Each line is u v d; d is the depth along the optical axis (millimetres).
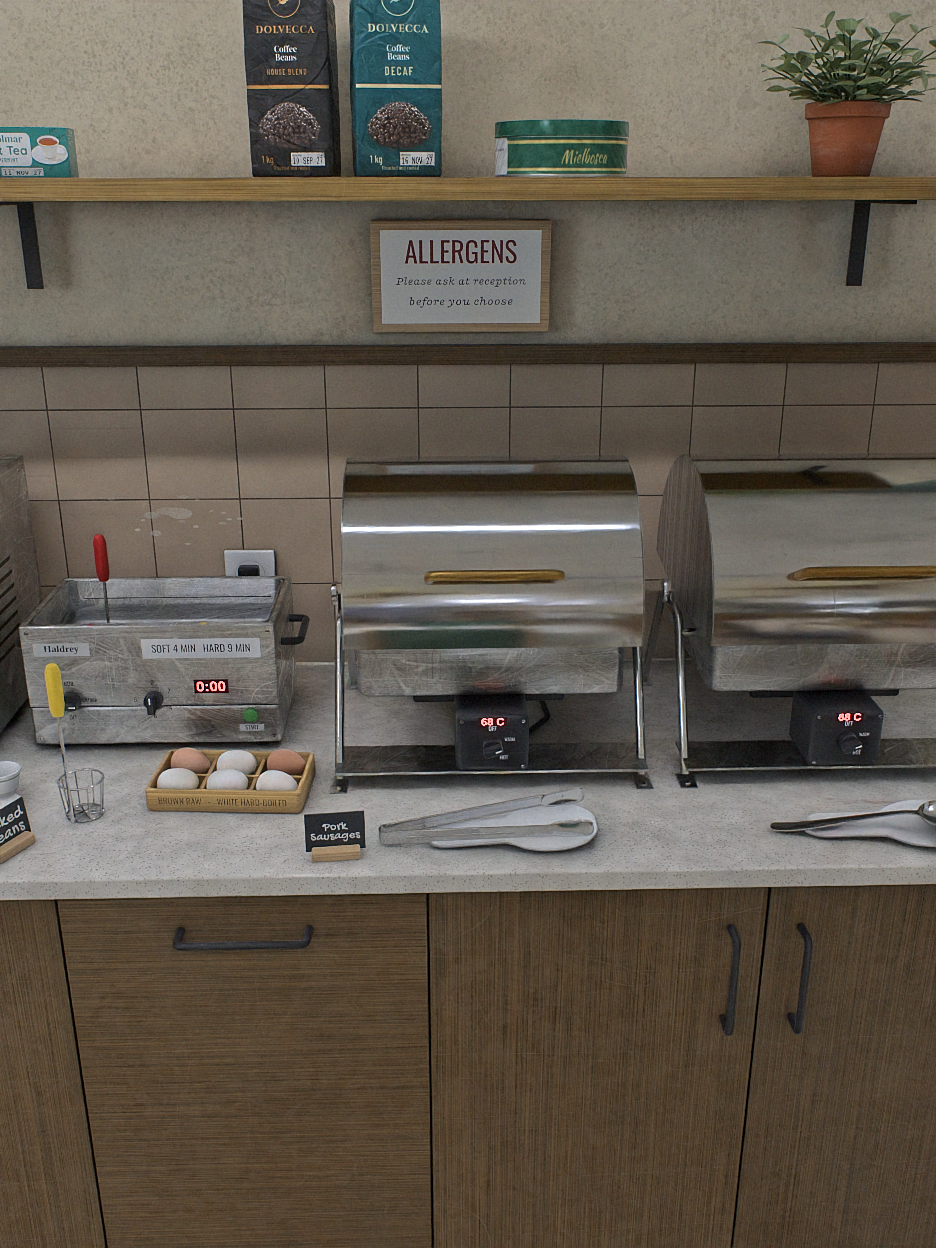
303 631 1778
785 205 1826
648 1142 1610
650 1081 1572
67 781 1519
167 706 1721
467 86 1754
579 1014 1530
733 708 1885
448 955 1491
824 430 1940
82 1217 1628
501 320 1854
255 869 1444
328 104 1625
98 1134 1578
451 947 1487
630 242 1839
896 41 1619
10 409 1890
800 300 1878
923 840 1497
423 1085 1564
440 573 1487
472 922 1475
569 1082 1569
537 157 1588
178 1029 1520
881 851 1481
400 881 1438
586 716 1857
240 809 1569
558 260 1846
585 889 1450
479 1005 1520
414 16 1583
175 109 1753
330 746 1760
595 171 1595
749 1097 1587
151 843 1501
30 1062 1532
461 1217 1648
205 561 1990
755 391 1914
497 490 1588
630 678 2000
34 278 1805
